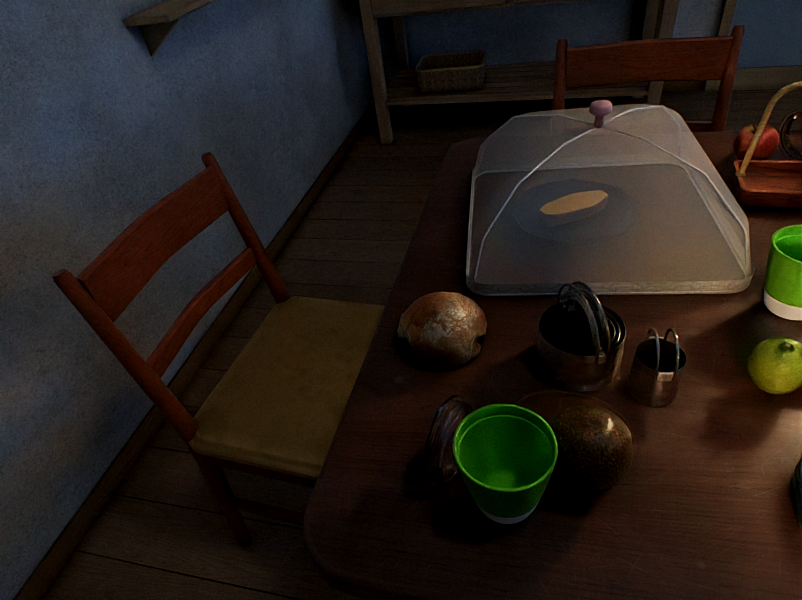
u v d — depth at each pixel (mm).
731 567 415
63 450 1280
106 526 1363
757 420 509
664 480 476
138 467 1491
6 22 1084
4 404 1131
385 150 2872
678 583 411
